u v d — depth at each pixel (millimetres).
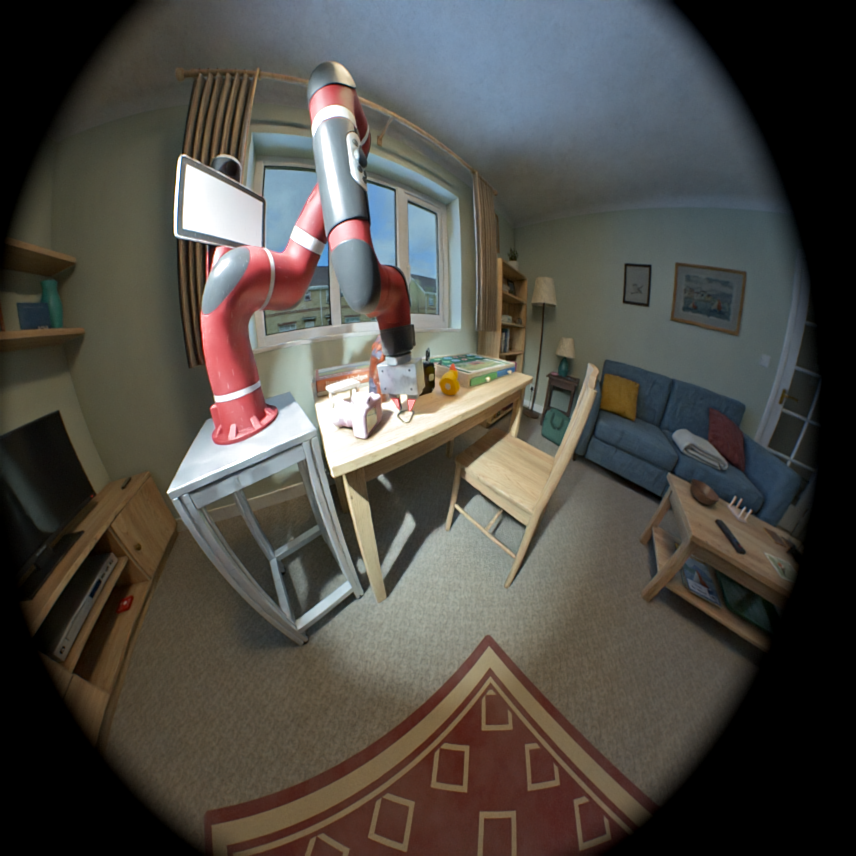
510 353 1834
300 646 401
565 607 424
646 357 881
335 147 167
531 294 1992
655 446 577
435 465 1466
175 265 415
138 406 396
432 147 970
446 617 541
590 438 1087
